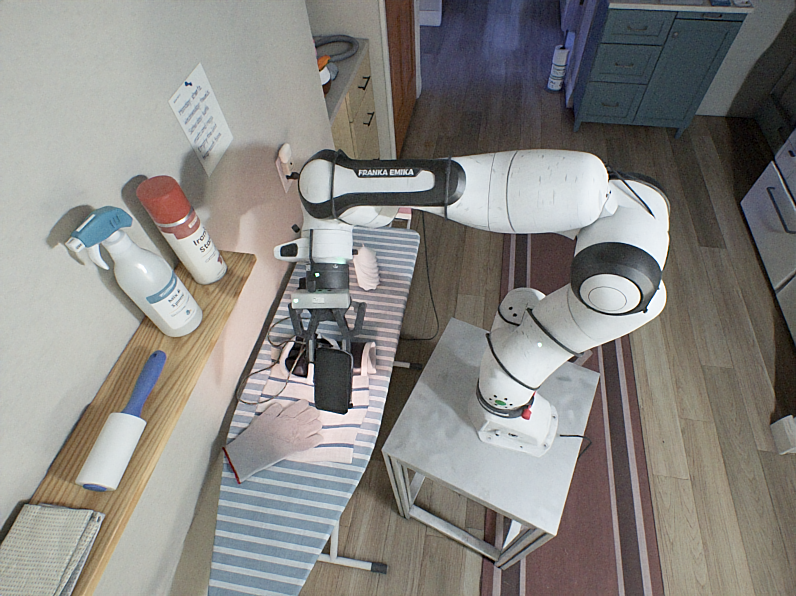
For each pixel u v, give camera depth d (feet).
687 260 8.270
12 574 1.849
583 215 1.760
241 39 3.416
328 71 6.323
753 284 7.903
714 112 10.906
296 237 4.912
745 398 6.665
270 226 4.261
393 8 8.101
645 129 10.709
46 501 2.106
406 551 5.598
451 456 3.508
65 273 2.163
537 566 5.449
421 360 7.186
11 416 1.981
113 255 2.134
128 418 2.178
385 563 5.528
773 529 5.634
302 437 3.566
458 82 12.210
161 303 2.367
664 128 10.713
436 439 3.591
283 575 3.018
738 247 8.423
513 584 5.347
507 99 11.644
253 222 3.927
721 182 9.516
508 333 2.667
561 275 8.114
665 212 1.884
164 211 2.357
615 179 1.932
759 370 6.926
